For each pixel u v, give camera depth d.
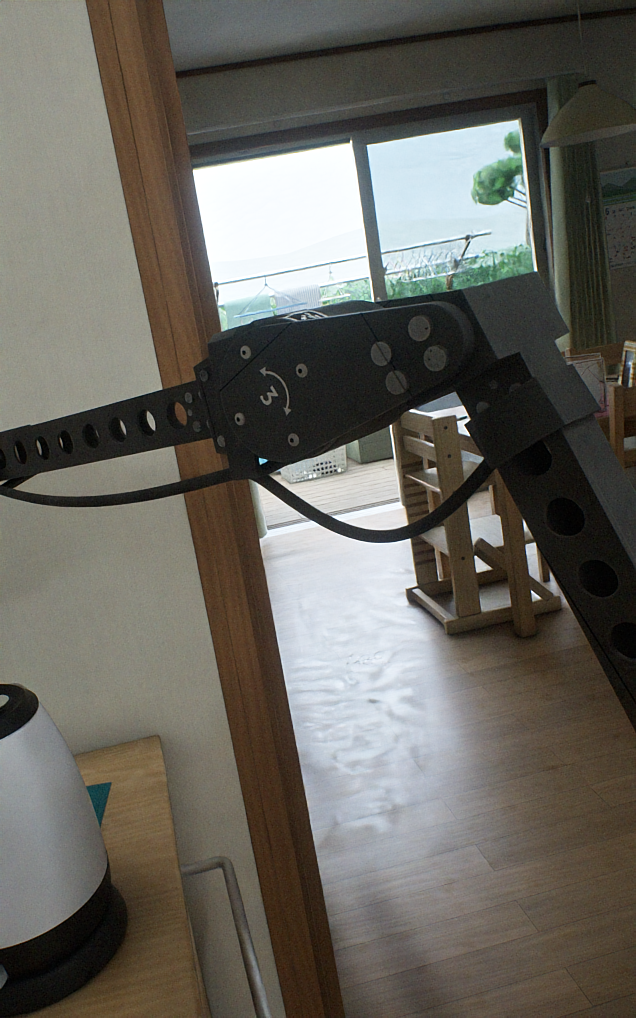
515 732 2.593
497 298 0.344
